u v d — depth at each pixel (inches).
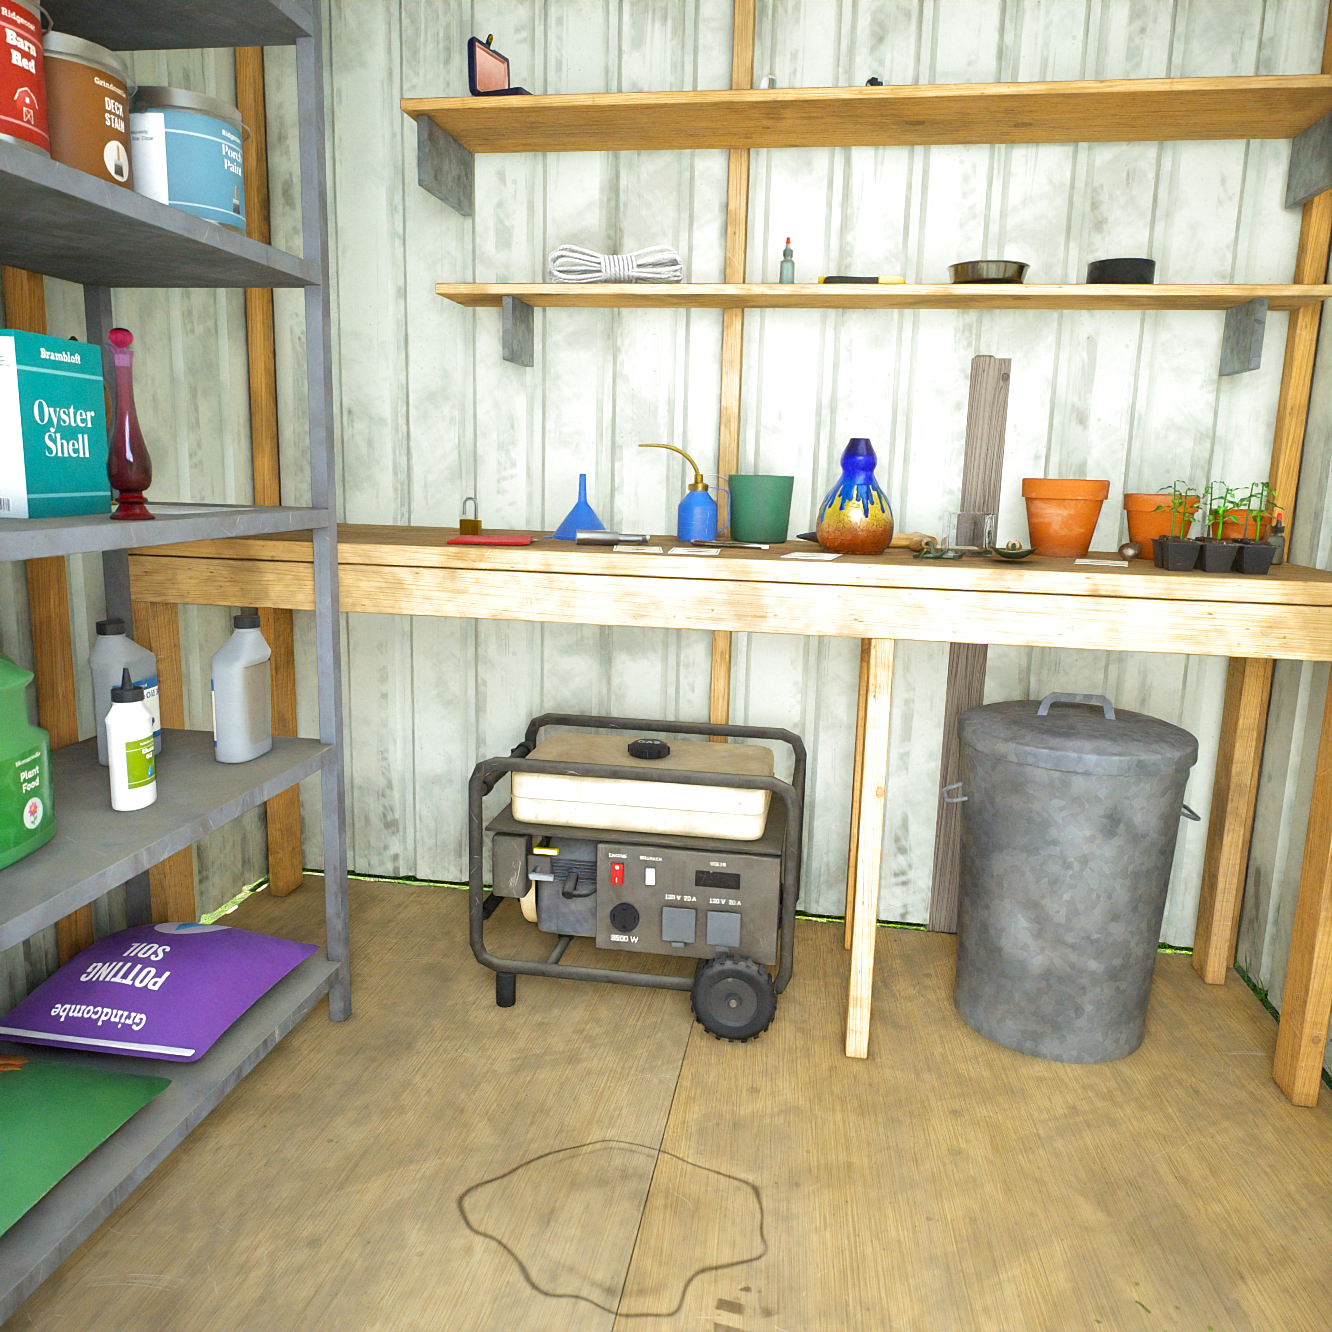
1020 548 72.62
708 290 76.75
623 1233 54.51
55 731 68.38
